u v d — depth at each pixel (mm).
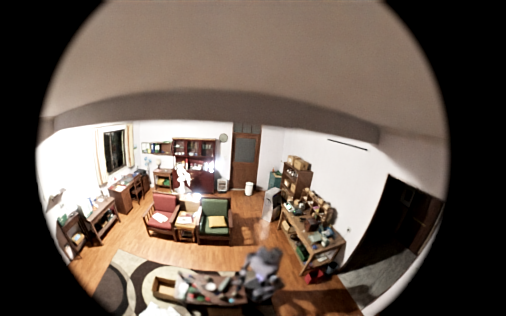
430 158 538
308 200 3025
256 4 172
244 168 5501
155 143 4736
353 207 1908
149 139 4695
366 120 1317
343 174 2297
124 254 1684
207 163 5151
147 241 2321
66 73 161
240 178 5574
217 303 1049
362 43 187
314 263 2031
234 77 739
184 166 4993
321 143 3076
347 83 495
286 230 2986
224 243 2819
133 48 280
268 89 956
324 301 1199
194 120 1172
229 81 828
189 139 4589
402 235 1734
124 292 881
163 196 2917
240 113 1207
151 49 328
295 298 1424
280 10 181
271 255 1201
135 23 162
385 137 1349
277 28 254
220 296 1125
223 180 5110
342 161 2353
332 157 2666
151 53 357
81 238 1090
